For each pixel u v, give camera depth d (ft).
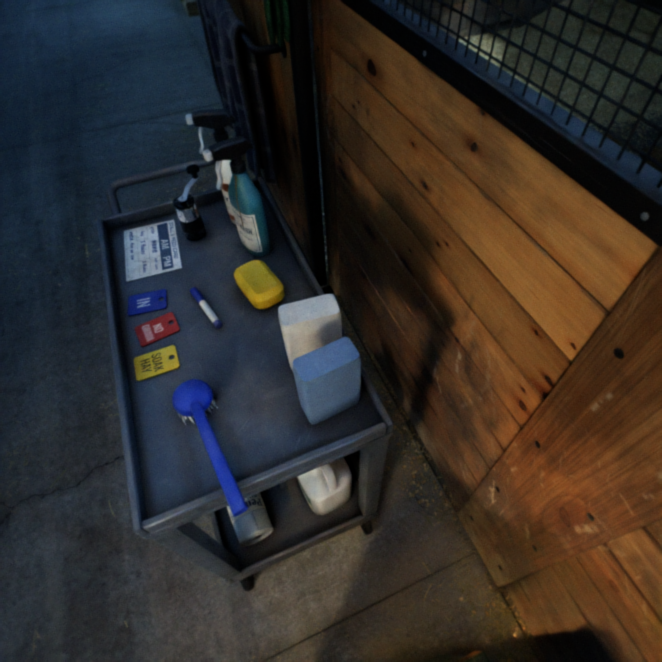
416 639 4.107
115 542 4.669
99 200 8.389
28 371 6.023
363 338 6.263
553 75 10.909
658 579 2.283
